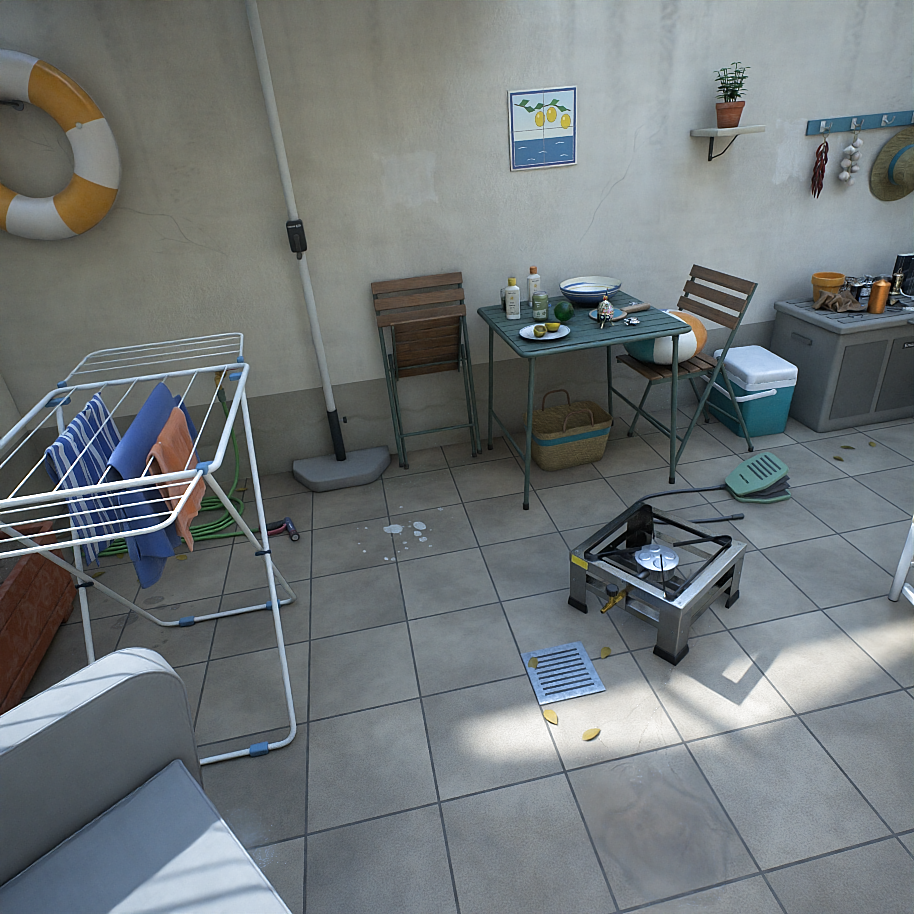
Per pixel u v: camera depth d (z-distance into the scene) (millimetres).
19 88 2102
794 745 1600
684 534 2408
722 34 2587
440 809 1527
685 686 1787
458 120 2540
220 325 2728
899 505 2460
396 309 2849
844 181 2991
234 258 2614
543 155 2658
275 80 2355
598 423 2819
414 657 1967
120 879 972
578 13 2450
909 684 1732
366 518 2686
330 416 2912
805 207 3013
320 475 2921
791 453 2875
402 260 2753
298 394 2944
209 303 2677
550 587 2203
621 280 3000
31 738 967
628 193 2814
